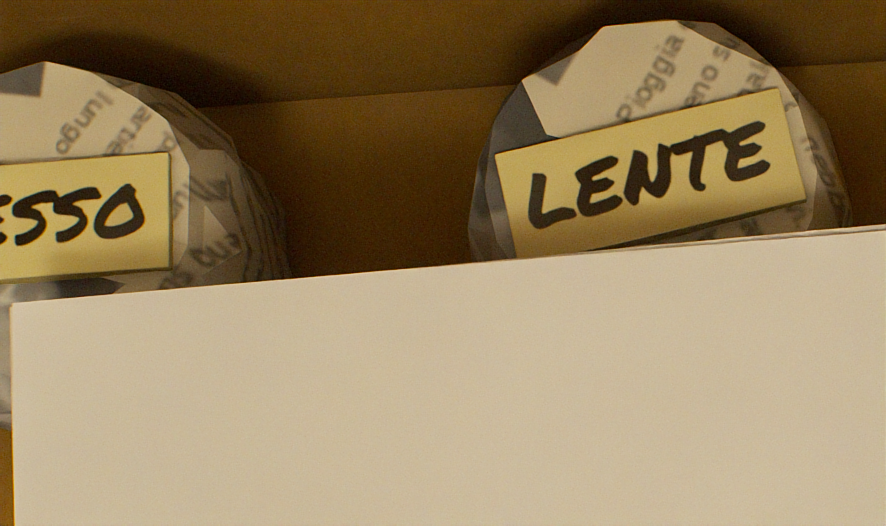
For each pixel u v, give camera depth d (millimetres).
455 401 294
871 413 294
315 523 291
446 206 393
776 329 296
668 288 297
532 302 297
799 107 325
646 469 292
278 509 291
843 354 295
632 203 321
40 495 292
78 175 322
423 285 297
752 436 293
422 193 394
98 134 325
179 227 323
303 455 293
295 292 297
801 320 296
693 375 295
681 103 327
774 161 322
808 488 292
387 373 295
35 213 321
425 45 372
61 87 327
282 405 294
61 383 295
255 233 344
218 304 297
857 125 396
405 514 291
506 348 296
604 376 295
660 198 321
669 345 296
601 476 292
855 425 294
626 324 296
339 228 392
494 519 291
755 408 294
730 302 297
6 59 363
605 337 296
